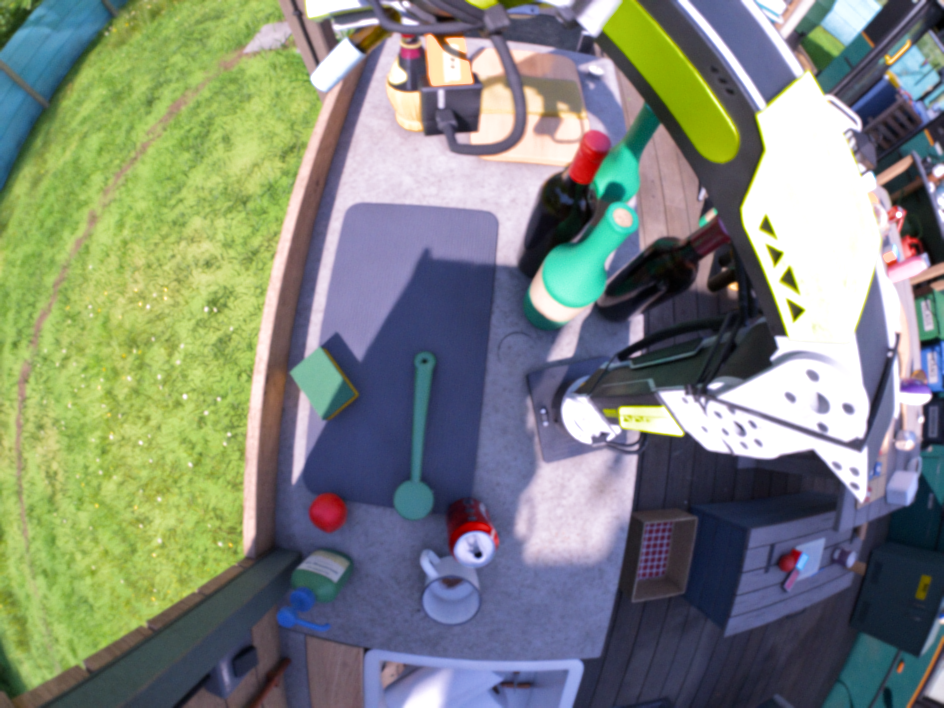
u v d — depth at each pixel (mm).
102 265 1877
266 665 419
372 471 528
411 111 549
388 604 500
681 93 73
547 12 623
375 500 521
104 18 2505
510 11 194
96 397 1716
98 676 114
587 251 337
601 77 645
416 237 581
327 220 592
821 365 84
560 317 471
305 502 524
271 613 469
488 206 595
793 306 86
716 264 1533
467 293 567
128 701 112
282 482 528
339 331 559
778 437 124
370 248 579
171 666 178
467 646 488
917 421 679
